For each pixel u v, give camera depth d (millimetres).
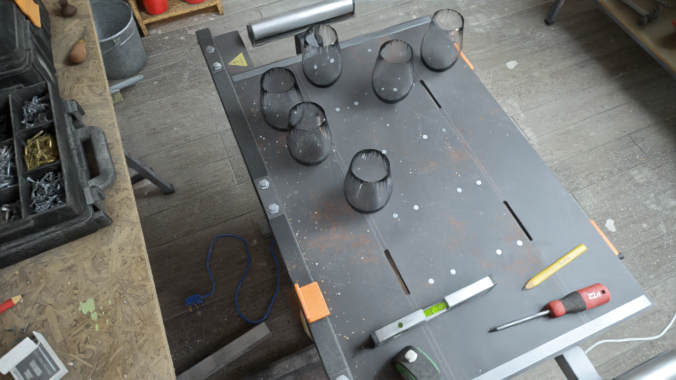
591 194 1757
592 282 782
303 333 1498
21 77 890
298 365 1385
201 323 1515
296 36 1109
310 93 995
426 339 735
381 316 754
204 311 1535
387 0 2322
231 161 1835
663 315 1526
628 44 2162
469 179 885
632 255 1632
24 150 840
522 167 898
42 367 707
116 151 937
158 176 1679
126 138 1894
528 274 789
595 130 1909
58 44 1092
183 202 1743
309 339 1488
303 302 703
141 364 731
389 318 752
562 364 748
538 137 1894
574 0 2319
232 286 1577
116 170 914
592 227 833
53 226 785
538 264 798
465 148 921
